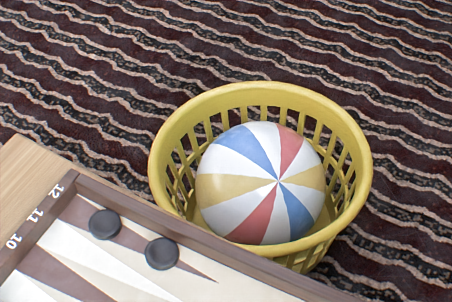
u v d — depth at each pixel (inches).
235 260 18.01
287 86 33.24
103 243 18.91
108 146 37.68
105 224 19.12
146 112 39.82
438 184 36.26
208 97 32.64
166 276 18.20
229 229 29.02
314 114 33.29
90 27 45.98
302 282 17.45
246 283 18.14
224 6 48.06
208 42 44.91
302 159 29.36
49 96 40.63
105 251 18.71
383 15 47.81
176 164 36.86
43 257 18.40
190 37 45.28
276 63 43.47
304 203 28.98
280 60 43.70
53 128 38.58
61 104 40.13
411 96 41.50
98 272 18.16
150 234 19.24
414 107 40.77
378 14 47.88
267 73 42.71
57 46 44.35
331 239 29.88
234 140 29.53
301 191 28.80
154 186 28.32
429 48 45.15
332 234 26.90
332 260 32.52
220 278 18.23
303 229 29.72
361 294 31.09
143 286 17.91
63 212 19.66
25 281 17.75
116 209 19.55
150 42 44.80
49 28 45.87
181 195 35.27
